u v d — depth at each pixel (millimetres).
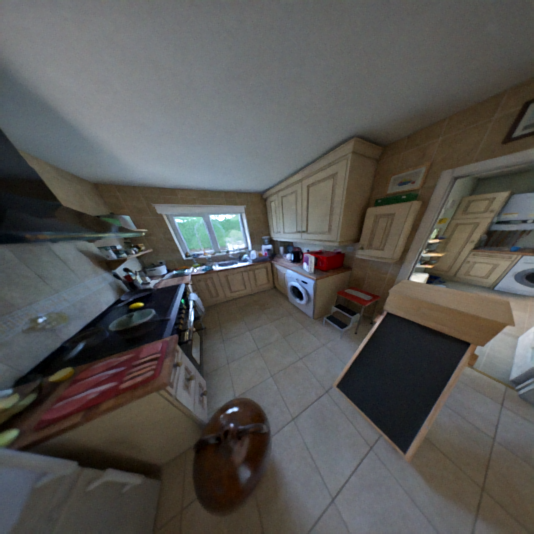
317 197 1451
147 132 836
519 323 1596
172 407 612
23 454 311
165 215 2085
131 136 862
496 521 573
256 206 2515
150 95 617
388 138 1043
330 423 884
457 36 478
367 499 634
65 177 1206
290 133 922
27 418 453
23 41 428
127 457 604
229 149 1061
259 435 671
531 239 2198
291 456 766
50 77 526
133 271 1701
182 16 398
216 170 1412
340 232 1354
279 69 546
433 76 608
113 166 1211
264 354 1397
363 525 580
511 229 2171
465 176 895
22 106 631
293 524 591
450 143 877
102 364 620
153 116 726
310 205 1571
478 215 2238
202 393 894
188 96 631
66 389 525
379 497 637
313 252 1945
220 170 1418
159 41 446
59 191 1099
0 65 482
